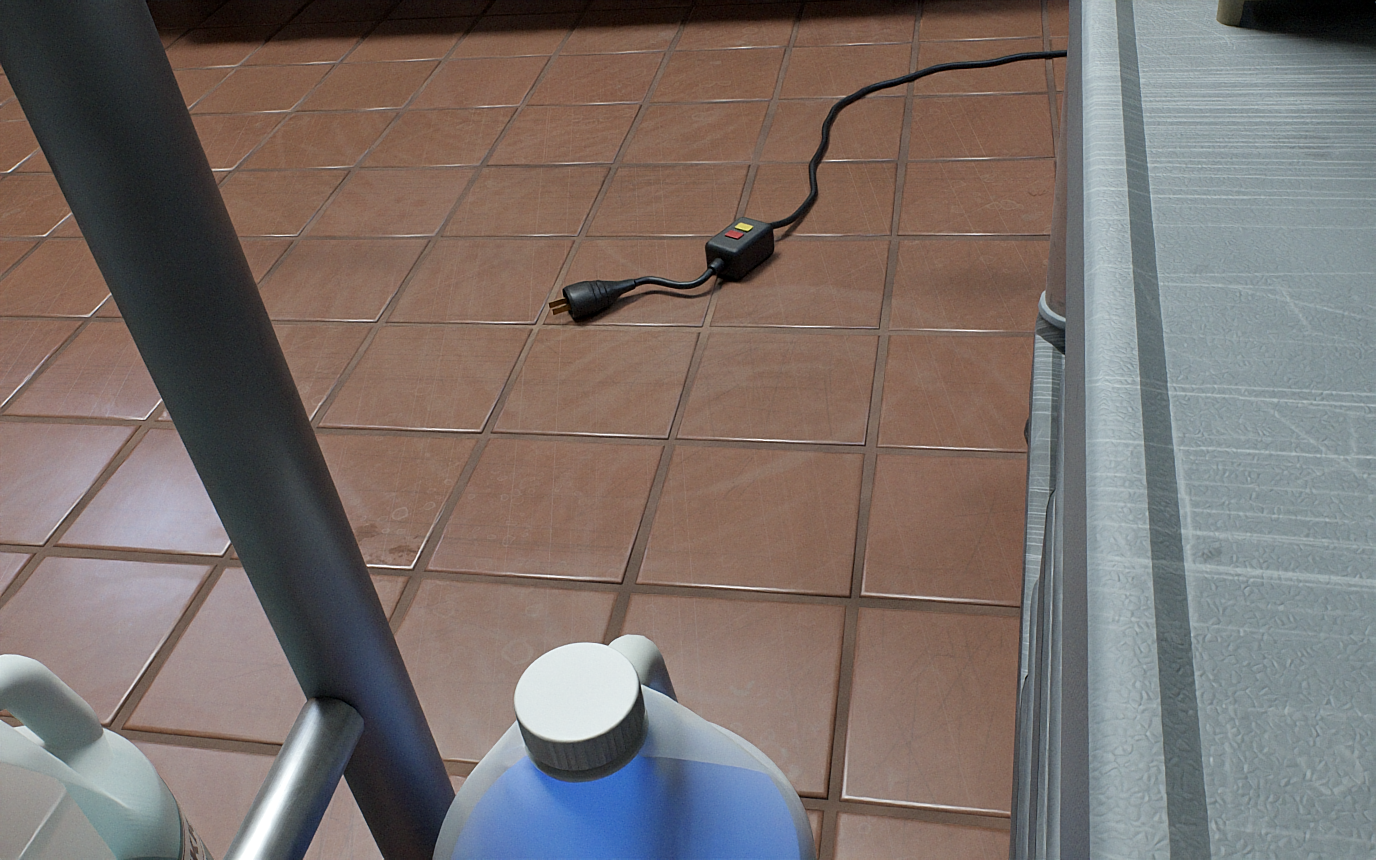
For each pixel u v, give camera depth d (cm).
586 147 143.4
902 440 96.2
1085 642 20.2
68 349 121.6
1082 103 34.6
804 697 77.9
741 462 96.4
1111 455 22.6
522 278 122.0
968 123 137.2
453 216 134.2
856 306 111.5
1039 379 71.1
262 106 164.6
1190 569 20.8
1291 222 28.7
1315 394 23.9
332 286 125.1
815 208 126.2
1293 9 38.0
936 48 154.1
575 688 41.9
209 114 165.1
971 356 103.7
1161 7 39.3
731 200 129.6
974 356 103.6
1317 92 33.6
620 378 106.9
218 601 90.9
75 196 33.4
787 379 104.1
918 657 79.4
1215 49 36.4
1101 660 19.2
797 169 133.3
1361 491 21.7
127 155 32.7
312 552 42.4
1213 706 18.6
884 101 144.0
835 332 109.0
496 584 89.1
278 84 170.3
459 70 166.8
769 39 162.5
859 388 102.0
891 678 78.3
